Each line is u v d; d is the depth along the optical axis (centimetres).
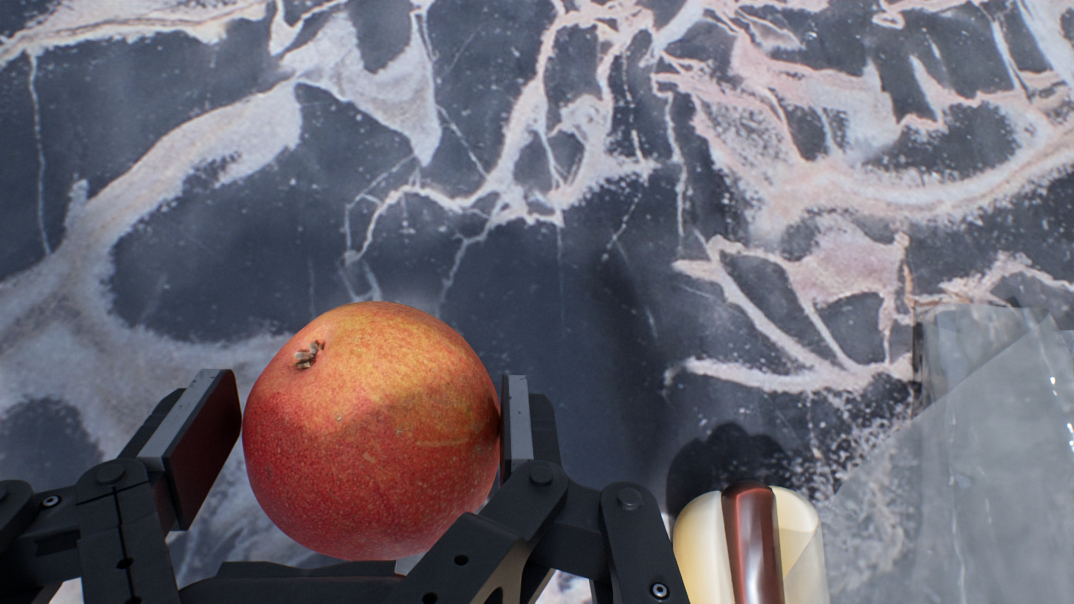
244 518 28.1
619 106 35.7
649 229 33.9
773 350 32.9
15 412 28.2
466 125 34.3
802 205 35.3
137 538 11.2
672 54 37.0
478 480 17.5
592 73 36.1
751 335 33.0
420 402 16.0
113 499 12.6
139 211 31.2
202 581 11.3
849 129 37.0
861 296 34.2
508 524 12.6
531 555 14.1
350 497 15.6
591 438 30.7
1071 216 37.0
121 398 28.8
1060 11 41.0
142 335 29.7
